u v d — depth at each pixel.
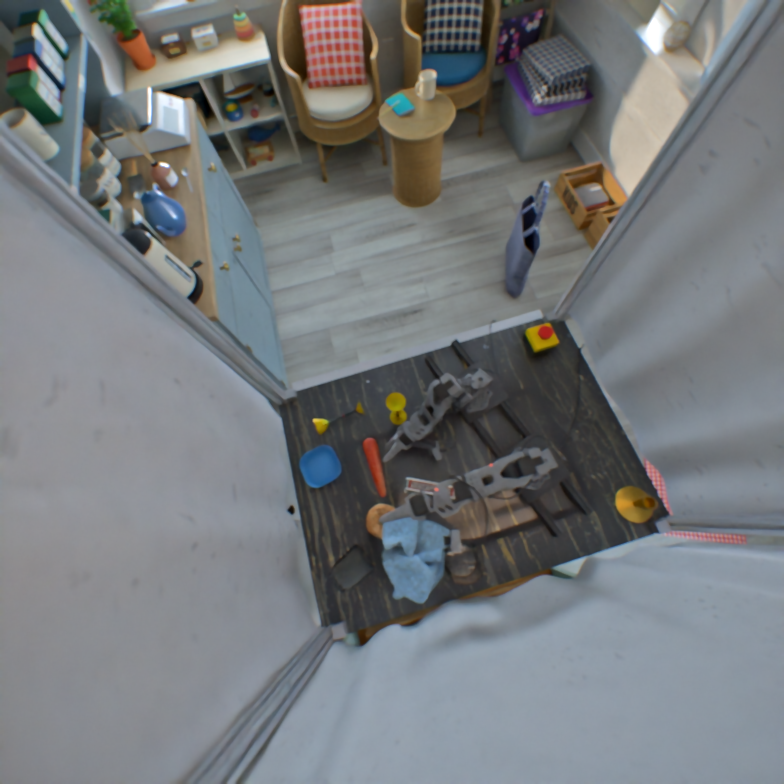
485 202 2.351
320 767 0.403
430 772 0.335
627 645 0.443
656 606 0.556
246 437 0.816
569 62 2.076
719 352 0.660
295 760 0.439
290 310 2.168
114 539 0.372
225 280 1.401
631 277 0.826
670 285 0.719
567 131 2.491
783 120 0.485
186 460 0.558
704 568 0.627
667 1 1.825
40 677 0.281
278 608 0.719
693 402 0.755
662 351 0.771
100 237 0.436
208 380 0.682
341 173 2.531
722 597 0.475
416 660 0.621
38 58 1.097
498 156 2.484
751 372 0.622
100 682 0.325
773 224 0.520
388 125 1.946
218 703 0.452
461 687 0.452
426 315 2.091
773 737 0.259
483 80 2.252
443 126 1.914
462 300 2.109
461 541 0.624
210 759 0.383
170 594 0.443
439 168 2.216
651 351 0.801
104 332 0.459
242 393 0.818
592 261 0.858
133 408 0.463
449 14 2.078
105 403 0.420
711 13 1.610
